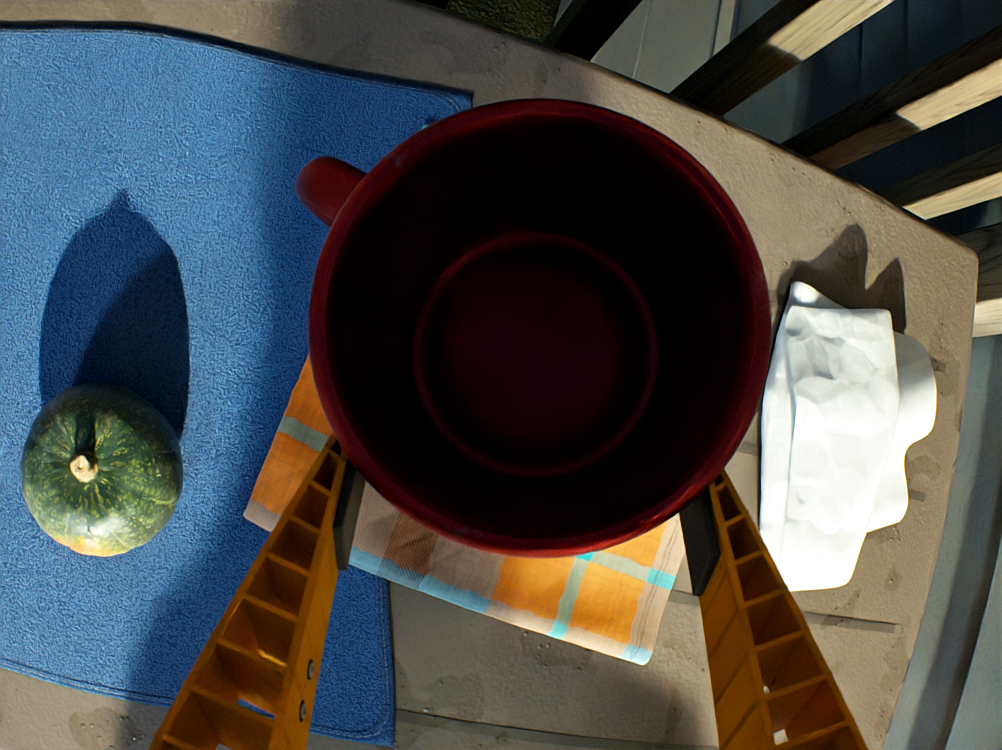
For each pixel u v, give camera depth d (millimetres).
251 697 120
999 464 703
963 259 453
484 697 350
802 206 416
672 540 376
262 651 128
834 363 387
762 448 390
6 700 286
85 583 303
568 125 147
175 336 323
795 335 393
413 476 149
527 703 355
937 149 910
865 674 412
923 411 384
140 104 322
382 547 334
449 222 191
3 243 301
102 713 300
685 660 379
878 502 408
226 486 325
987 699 611
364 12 355
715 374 158
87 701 298
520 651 356
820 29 452
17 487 297
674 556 376
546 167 170
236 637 118
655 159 146
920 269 440
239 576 323
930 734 669
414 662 342
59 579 300
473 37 370
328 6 350
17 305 302
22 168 305
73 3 314
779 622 131
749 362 141
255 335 332
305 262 340
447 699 345
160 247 323
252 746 109
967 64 439
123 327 316
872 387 380
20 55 305
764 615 134
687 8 1937
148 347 319
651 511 139
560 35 558
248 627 123
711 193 143
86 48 315
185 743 95
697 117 401
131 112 321
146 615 310
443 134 145
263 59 339
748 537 144
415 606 344
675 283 189
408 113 357
